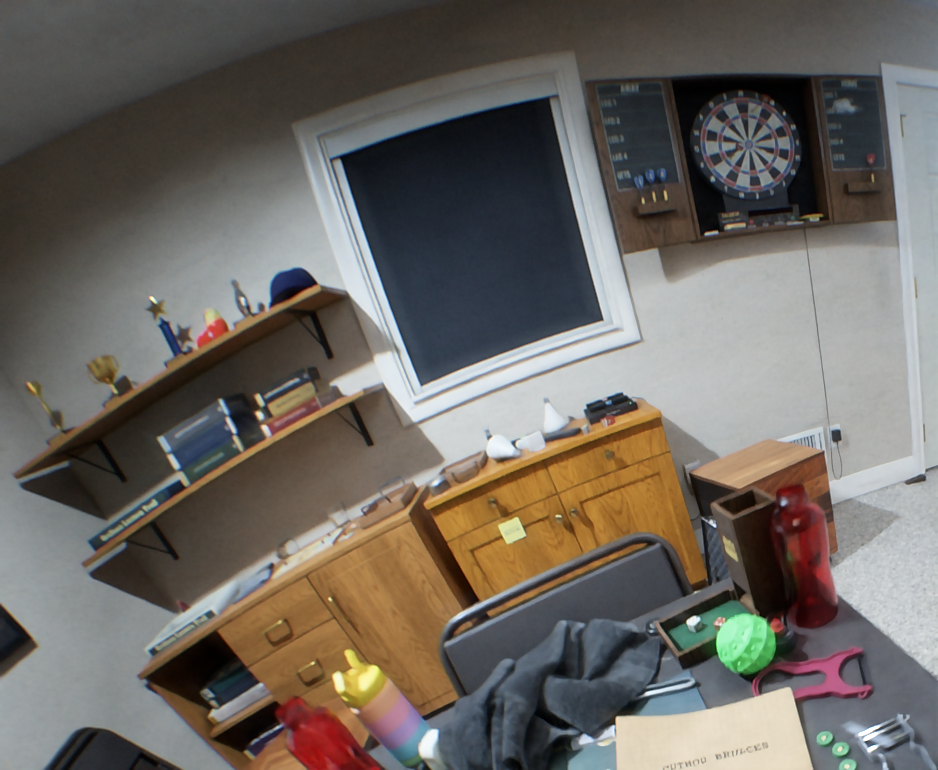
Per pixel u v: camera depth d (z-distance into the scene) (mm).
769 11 1148
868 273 2035
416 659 1539
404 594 1412
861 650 658
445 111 927
